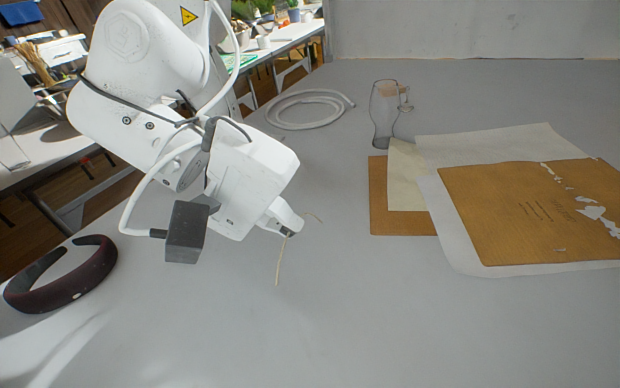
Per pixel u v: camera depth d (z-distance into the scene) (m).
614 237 0.379
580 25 0.825
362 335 0.333
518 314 0.326
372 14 1.073
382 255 0.415
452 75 0.906
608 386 0.266
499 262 0.374
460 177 0.505
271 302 0.382
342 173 0.584
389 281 0.381
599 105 0.646
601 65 0.808
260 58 1.794
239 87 3.813
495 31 0.929
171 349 0.352
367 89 0.916
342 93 0.891
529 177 0.478
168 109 0.307
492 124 0.648
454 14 0.959
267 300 0.385
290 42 2.019
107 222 0.568
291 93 0.957
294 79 3.747
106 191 2.247
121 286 0.439
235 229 0.376
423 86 0.871
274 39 2.094
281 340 0.341
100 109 0.274
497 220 0.422
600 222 0.395
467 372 0.290
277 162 0.253
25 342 0.387
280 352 0.331
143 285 0.434
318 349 0.328
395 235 0.439
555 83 0.762
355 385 0.295
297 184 0.577
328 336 0.337
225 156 0.255
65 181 2.470
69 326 0.397
